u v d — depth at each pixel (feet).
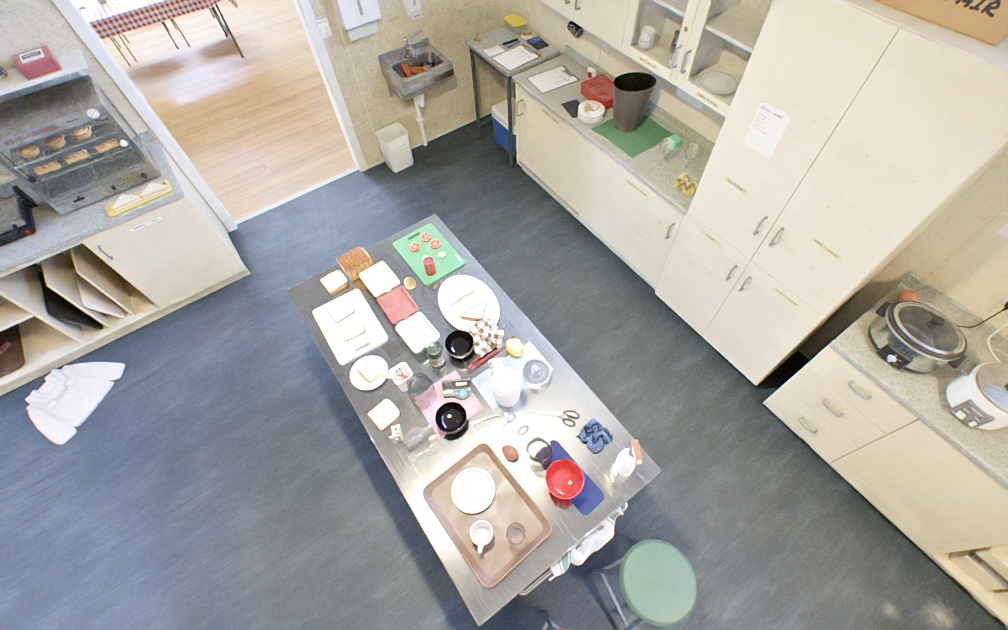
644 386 10.115
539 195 13.263
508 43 12.029
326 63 11.211
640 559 6.514
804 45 5.723
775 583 8.121
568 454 6.412
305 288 7.997
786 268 7.609
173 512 8.892
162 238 9.793
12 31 7.909
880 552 8.350
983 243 6.703
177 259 10.302
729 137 7.232
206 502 8.979
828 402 8.048
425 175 13.778
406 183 13.609
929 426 6.663
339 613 7.984
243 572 8.336
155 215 9.397
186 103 15.863
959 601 7.939
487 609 5.479
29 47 8.153
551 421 6.679
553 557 5.757
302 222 12.847
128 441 9.642
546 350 7.289
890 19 4.986
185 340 10.905
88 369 10.481
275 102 15.815
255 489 9.094
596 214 11.554
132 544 8.607
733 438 9.482
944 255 7.186
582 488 6.172
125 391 10.240
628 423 9.682
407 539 8.581
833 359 7.500
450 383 6.886
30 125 7.858
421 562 8.377
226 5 19.483
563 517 5.999
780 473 9.103
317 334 7.507
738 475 9.095
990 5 4.546
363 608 8.017
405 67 11.967
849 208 6.286
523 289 11.533
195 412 9.956
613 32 8.800
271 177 13.834
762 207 7.390
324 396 10.105
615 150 9.775
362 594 8.128
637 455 5.555
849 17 5.210
